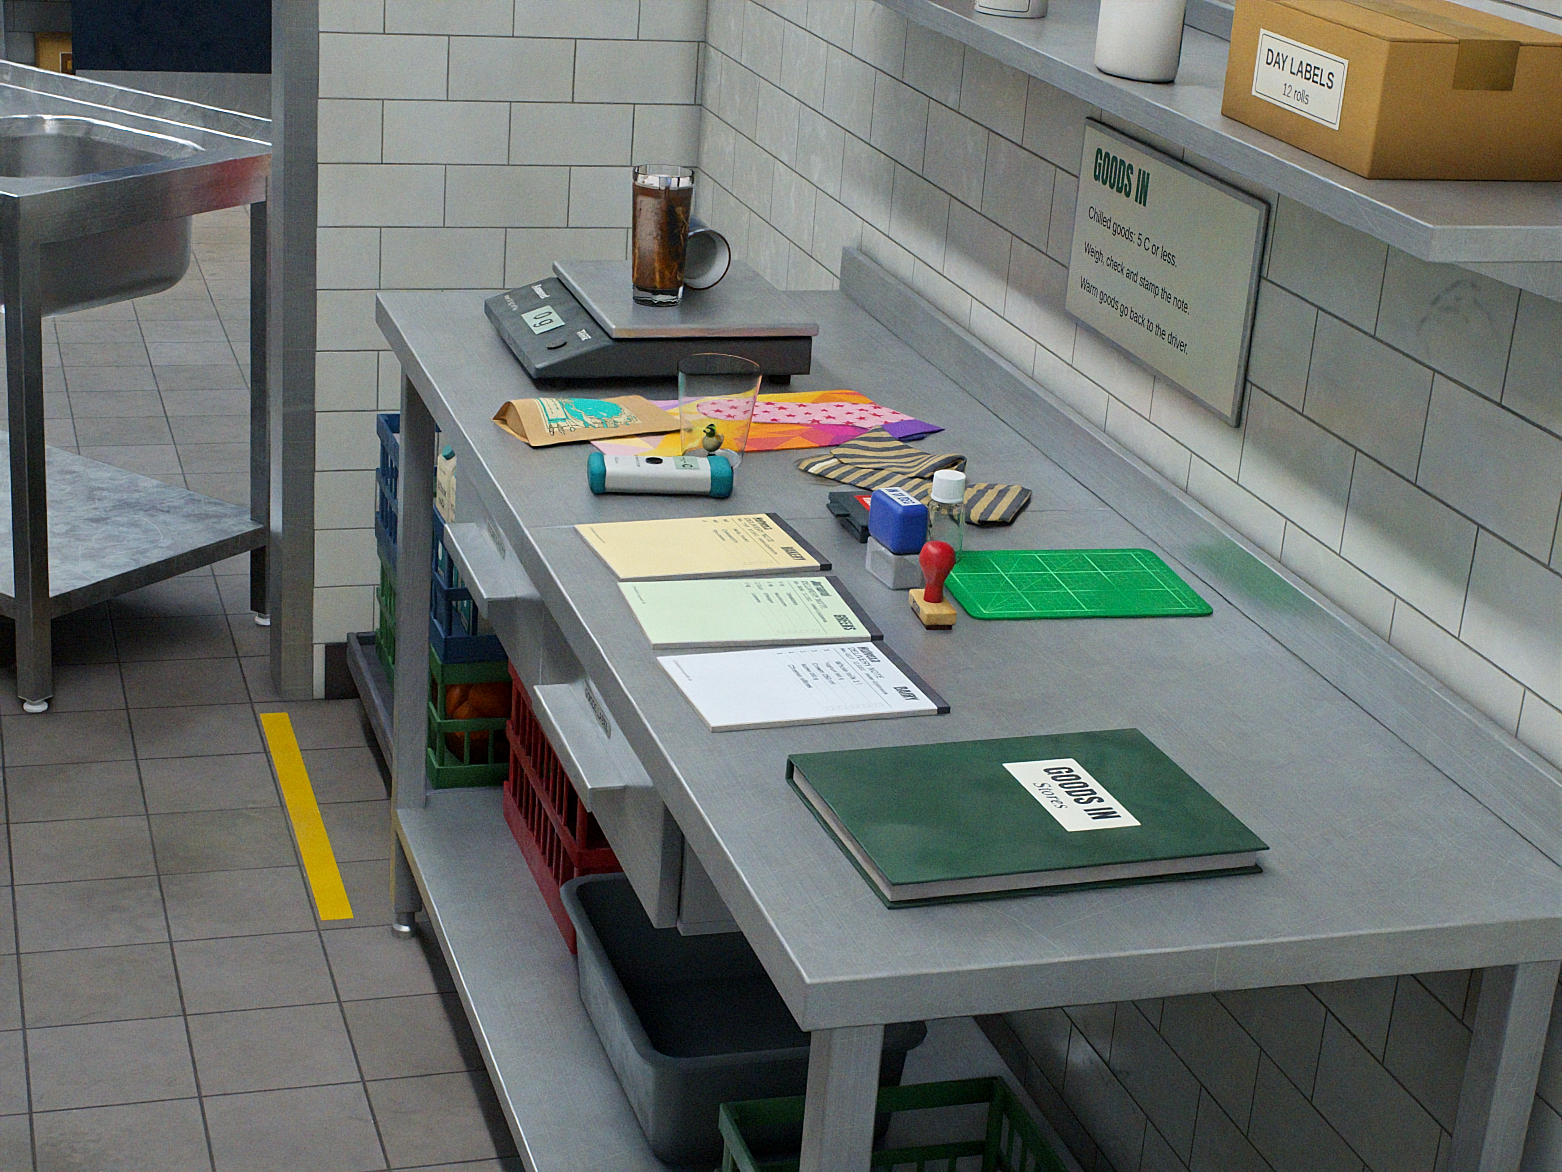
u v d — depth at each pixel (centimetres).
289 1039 332.8
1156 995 181.6
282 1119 315.5
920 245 326.0
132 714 423.2
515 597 267.3
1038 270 291.3
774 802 198.1
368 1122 316.2
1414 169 184.5
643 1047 271.5
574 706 241.8
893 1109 262.5
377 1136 313.5
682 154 418.6
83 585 422.0
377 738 394.0
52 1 843.4
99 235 412.7
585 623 229.8
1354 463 227.6
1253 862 192.9
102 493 464.1
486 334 316.6
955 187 314.0
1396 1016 224.7
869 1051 179.2
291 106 397.3
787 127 374.8
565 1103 286.3
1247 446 246.2
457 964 313.5
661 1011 305.7
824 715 212.8
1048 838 190.2
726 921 220.3
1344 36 186.0
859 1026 175.2
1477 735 207.3
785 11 373.5
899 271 333.5
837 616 234.1
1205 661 232.0
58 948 350.3
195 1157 306.6
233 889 369.5
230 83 769.5
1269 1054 247.0
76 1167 302.9
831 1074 179.0
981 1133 286.7
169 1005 338.5
